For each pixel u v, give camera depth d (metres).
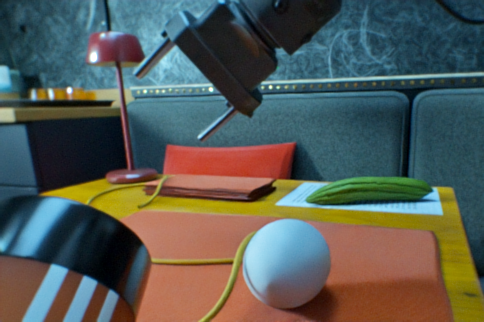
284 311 0.278
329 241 0.417
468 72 1.008
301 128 1.007
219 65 0.385
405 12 1.019
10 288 0.139
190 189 0.626
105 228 0.174
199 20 0.370
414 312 0.272
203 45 0.376
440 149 0.915
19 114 0.897
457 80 0.940
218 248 0.404
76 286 0.152
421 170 0.943
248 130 1.055
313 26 0.369
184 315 0.275
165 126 1.133
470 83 0.933
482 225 0.928
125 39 0.701
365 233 0.439
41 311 0.139
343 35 1.081
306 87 1.058
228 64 0.387
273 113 1.021
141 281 0.188
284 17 0.351
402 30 1.032
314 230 0.279
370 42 1.063
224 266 0.358
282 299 0.253
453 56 1.010
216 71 0.388
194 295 0.304
